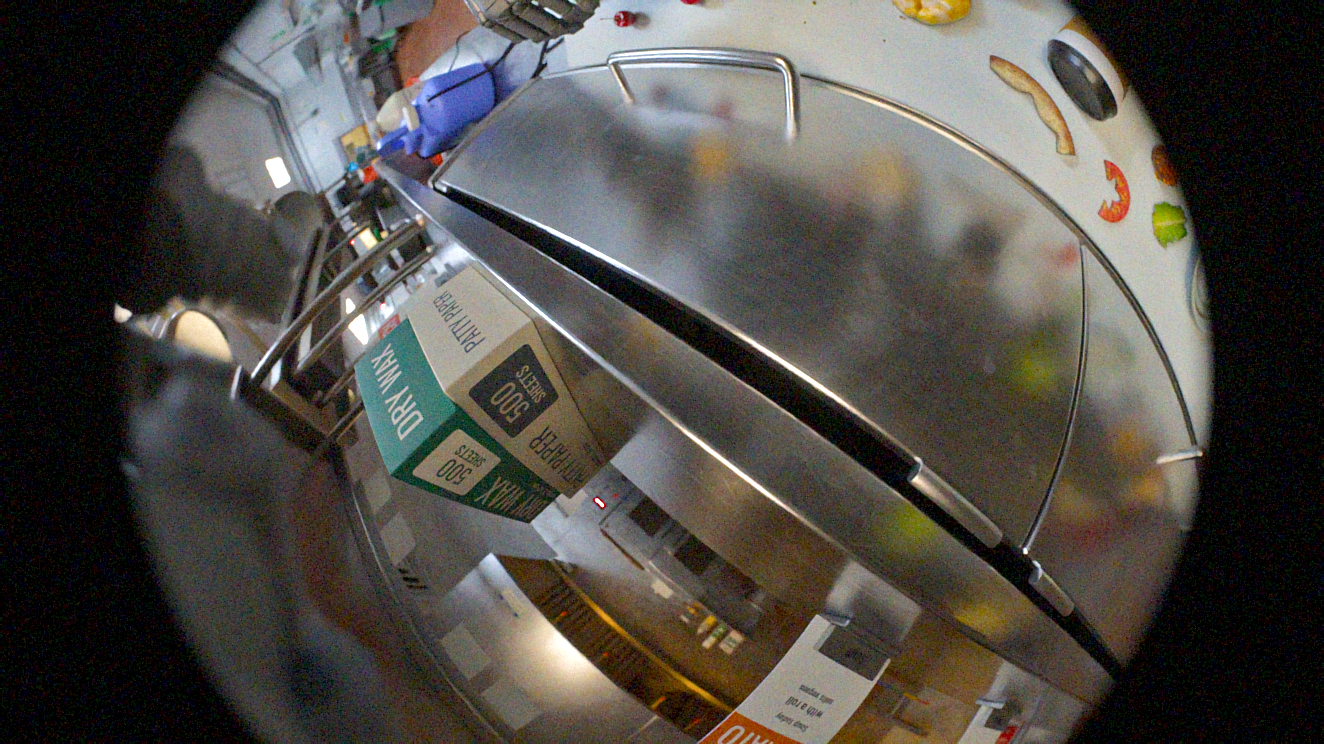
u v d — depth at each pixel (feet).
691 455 0.481
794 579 0.597
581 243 0.642
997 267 0.349
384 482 1.376
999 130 0.305
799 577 0.556
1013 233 0.339
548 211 0.714
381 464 6.895
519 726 0.712
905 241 0.426
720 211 0.552
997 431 0.307
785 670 0.526
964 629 0.215
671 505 0.987
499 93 1.669
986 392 0.329
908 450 0.363
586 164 0.724
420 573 4.954
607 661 5.530
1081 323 0.241
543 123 0.910
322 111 6.194
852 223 0.465
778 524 0.422
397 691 0.519
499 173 0.888
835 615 0.595
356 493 1.292
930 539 0.311
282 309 2.634
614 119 0.760
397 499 6.486
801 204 0.505
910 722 3.215
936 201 0.416
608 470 9.359
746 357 1.574
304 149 6.729
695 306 0.521
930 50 0.291
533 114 0.981
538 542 8.064
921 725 2.777
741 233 0.527
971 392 0.340
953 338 0.367
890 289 0.421
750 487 0.400
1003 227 0.350
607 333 0.535
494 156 0.961
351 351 9.317
